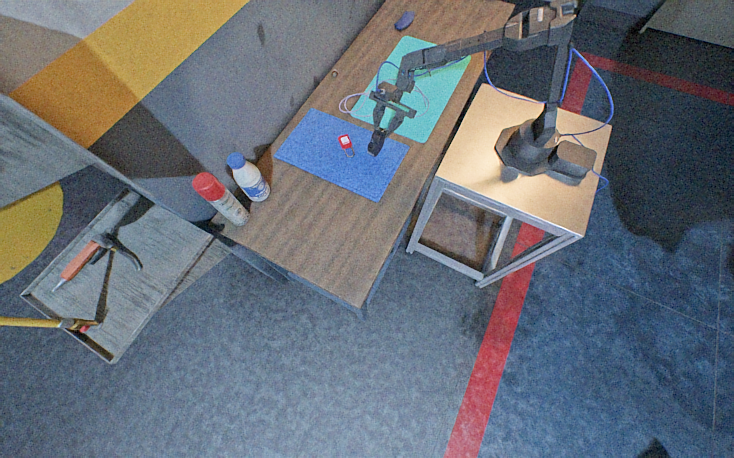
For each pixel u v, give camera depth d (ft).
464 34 3.798
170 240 2.557
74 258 2.432
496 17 3.919
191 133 2.241
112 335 2.246
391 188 2.890
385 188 2.876
